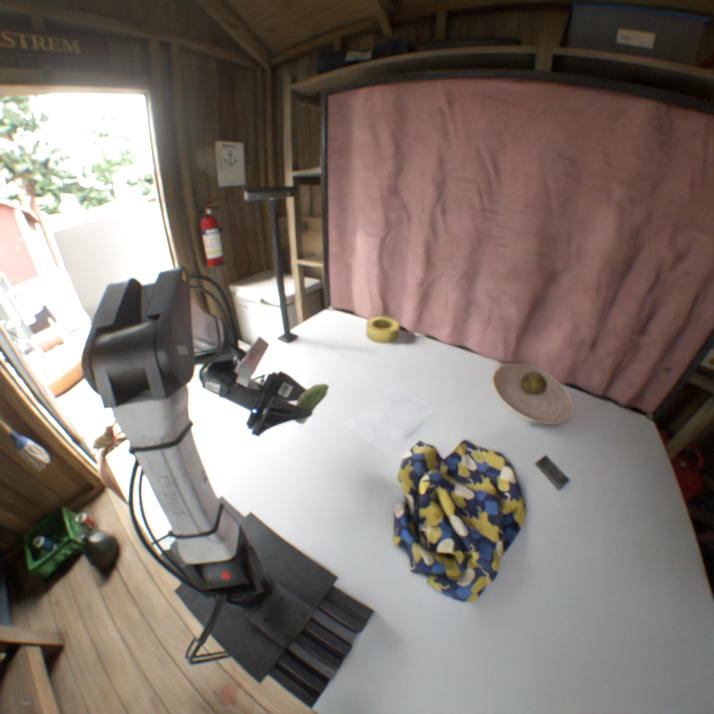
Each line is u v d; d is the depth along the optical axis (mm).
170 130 880
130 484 206
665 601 216
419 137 652
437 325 977
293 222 1110
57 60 342
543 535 388
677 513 344
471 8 517
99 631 515
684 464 661
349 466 543
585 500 433
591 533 369
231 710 434
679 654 142
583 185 491
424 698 193
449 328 938
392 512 456
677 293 450
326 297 1153
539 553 360
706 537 622
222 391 419
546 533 390
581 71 365
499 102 480
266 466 529
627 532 348
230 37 810
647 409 638
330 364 847
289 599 279
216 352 413
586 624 235
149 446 176
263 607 264
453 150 627
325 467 538
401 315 1055
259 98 1152
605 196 467
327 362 855
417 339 993
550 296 703
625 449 530
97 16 347
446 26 607
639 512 377
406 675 222
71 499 920
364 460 557
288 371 809
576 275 622
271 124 1275
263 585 246
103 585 674
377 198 822
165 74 696
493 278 770
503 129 521
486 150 574
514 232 655
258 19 736
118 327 178
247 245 1655
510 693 181
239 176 1359
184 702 416
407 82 559
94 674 381
